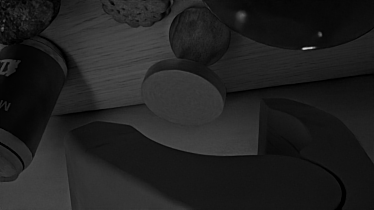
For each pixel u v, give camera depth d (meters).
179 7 0.427
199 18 0.402
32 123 0.442
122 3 0.416
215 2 0.337
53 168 0.540
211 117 0.392
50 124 0.587
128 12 0.422
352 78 0.452
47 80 0.466
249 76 0.474
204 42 0.400
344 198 0.165
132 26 0.436
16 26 0.388
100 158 0.187
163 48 0.468
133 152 0.189
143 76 0.503
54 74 0.474
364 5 0.326
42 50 0.472
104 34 0.468
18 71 0.452
